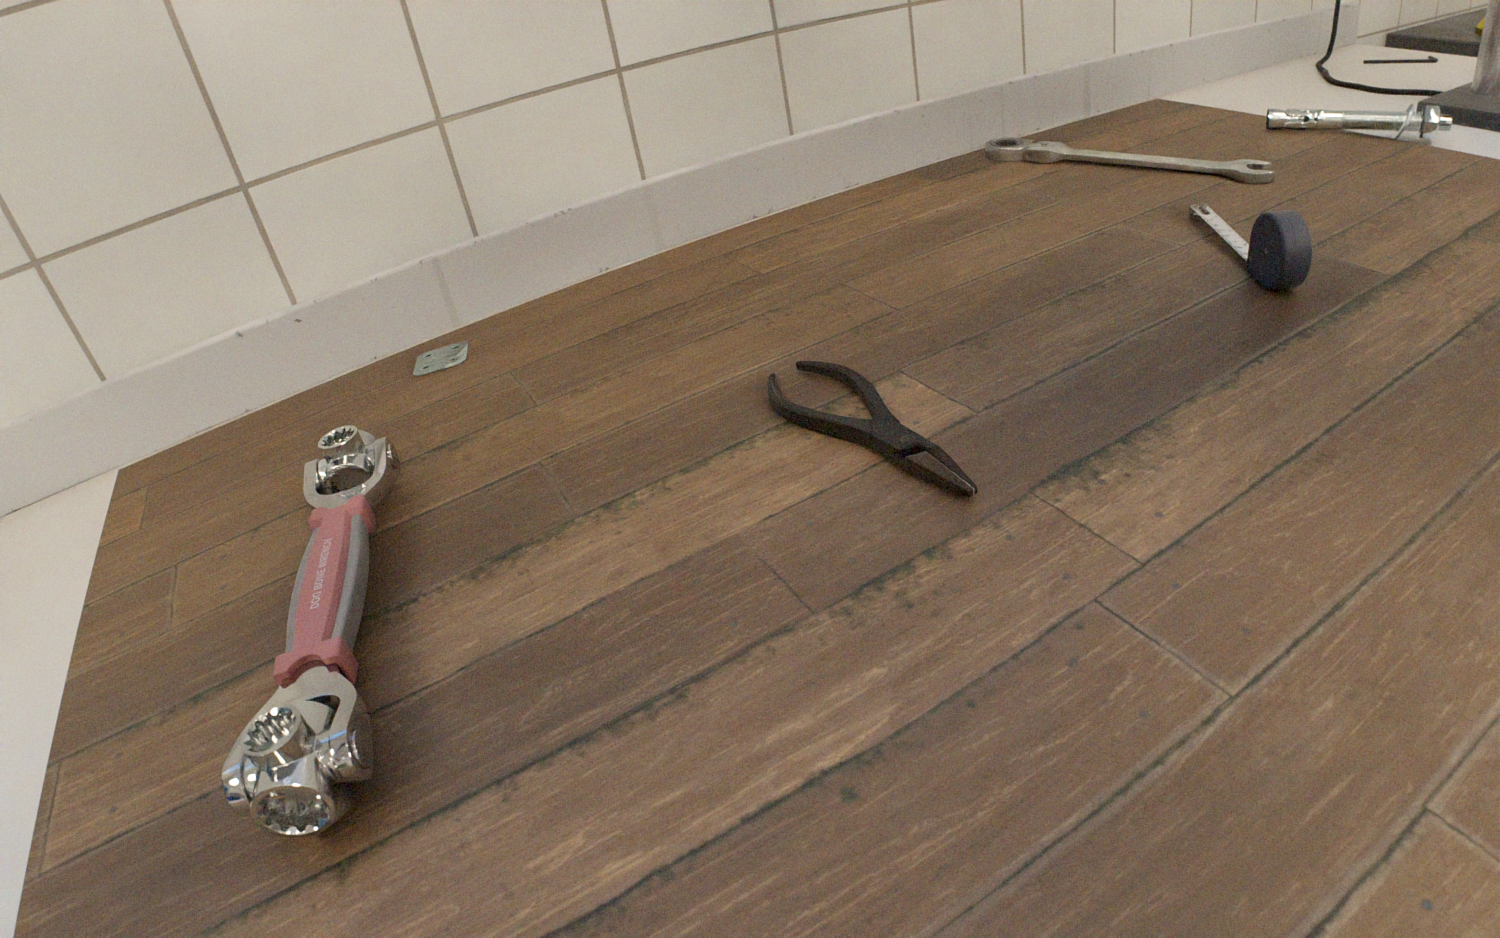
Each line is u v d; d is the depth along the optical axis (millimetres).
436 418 520
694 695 305
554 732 299
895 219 685
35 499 532
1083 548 335
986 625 311
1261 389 407
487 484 446
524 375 550
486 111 616
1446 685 249
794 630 325
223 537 446
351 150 578
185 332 568
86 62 466
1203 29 977
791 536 371
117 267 526
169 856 271
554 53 623
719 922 231
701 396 487
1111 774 250
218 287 568
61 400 524
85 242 509
